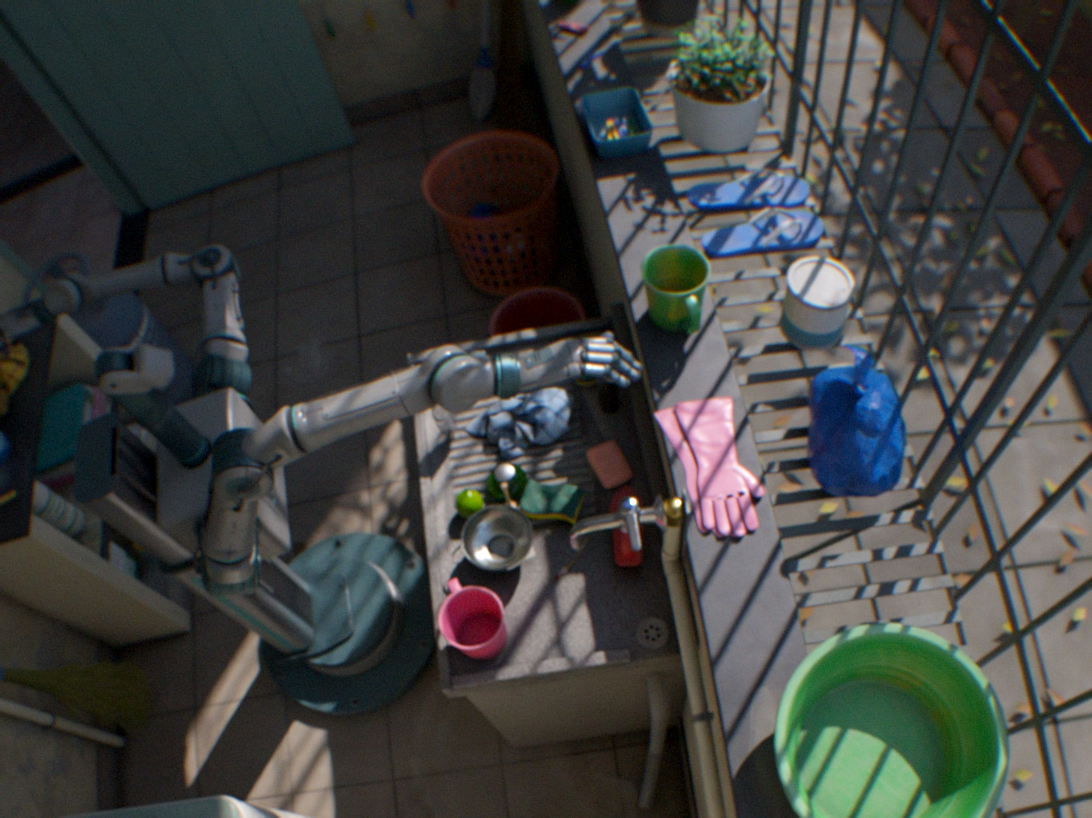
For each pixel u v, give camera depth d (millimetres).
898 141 2350
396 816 2221
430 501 1595
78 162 3125
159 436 1265
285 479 2495
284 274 2685
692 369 1295
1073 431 2052
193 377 1455
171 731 2397
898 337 2207
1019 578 2011
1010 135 2220
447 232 2249
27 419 1724
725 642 1199
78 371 2050
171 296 2773
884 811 1108
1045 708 1935
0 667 1836
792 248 1308
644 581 1498
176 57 2214
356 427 1080
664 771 2116
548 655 1503
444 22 2380
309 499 2464
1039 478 2048
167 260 1496
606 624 1495
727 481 1232
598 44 1504
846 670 1119
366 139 2777
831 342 1246
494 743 2211
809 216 1299
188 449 1324
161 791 2366
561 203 2538
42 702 2098
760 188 1301
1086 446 2036
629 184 1398
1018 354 802
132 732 2423
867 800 1115
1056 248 2167
